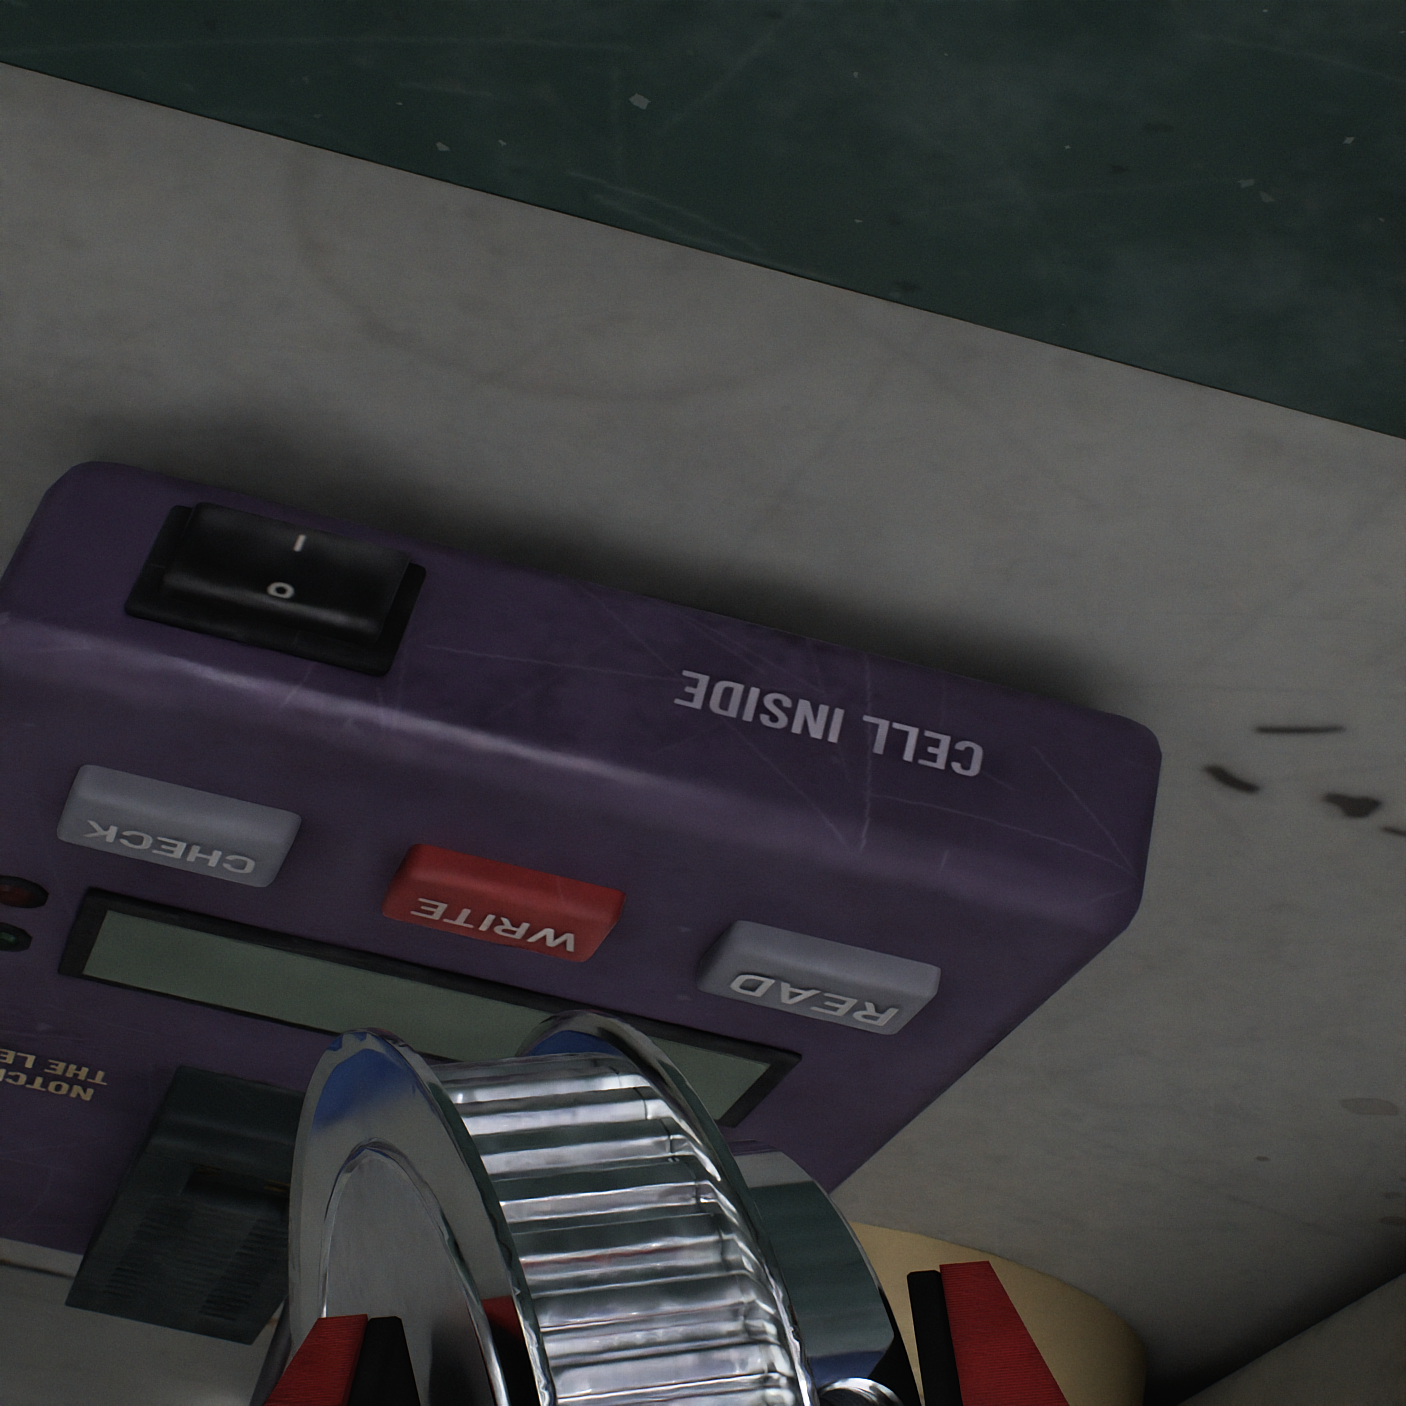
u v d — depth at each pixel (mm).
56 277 272
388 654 273
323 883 296
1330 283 245
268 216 260
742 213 248
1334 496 273
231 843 283
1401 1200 401
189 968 313
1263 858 330
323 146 248
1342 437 266
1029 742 290
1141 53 226
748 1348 174
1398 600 285
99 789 280
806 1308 186
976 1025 302
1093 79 229
